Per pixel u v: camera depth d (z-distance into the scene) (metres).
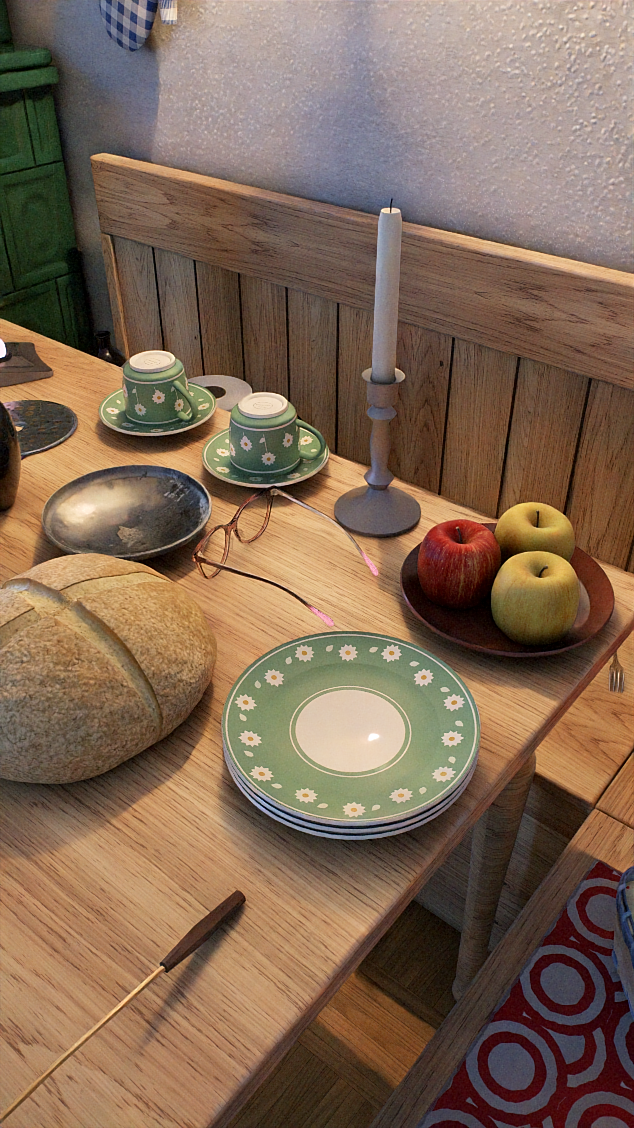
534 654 0.763
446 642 0.807
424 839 0.641
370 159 1.368
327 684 0.734
